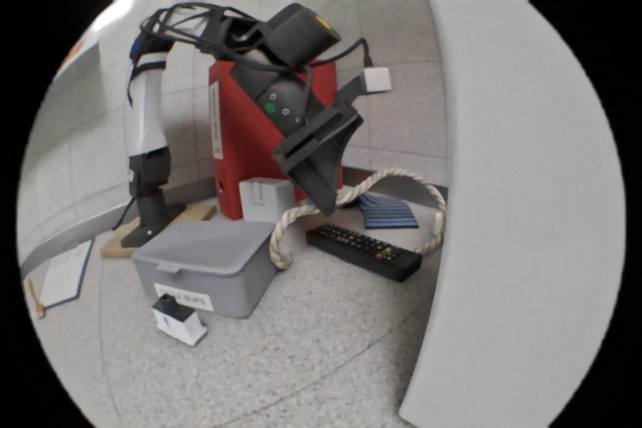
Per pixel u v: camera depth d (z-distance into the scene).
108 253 0.380
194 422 0.134
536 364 0.055
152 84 0.351
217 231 0.329
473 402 0.081
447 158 0.481
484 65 0.052
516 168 0.057
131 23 0.339
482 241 0.072
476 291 0.077
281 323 0.253
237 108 0.459
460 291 0.082
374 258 0.321
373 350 0.213
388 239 0.409
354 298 0.285
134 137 0.379
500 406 0.067
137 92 0.346
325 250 0.381
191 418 0.137
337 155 0.301
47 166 0.311
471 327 0.080
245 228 0.333
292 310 0.271
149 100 0.358
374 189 0.637
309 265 0.354
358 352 0.213
